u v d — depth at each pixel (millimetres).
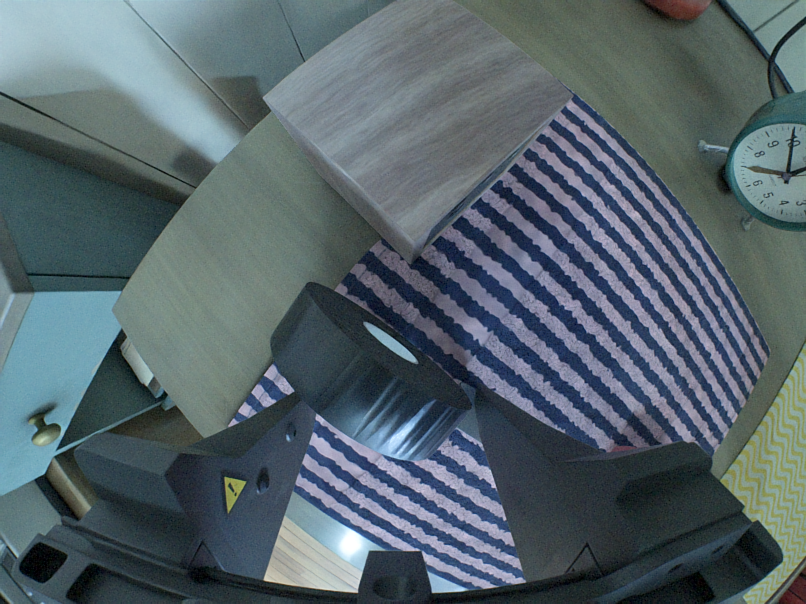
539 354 174
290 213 175
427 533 176
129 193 336
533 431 81
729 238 180
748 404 184
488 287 173
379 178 89
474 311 173
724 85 178
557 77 175
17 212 143
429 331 172
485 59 89
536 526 67
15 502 228
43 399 191
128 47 210
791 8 148
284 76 453
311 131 89
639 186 174
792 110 95
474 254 173
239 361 176
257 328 176
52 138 207
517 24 174
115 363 508
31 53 138
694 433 178
